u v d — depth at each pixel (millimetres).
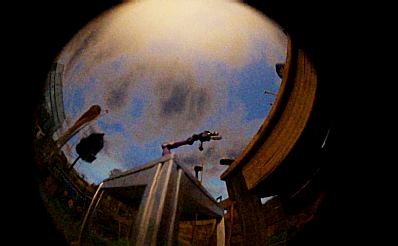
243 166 260
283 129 128
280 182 306
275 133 156
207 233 898
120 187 160
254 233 93
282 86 98
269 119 162
